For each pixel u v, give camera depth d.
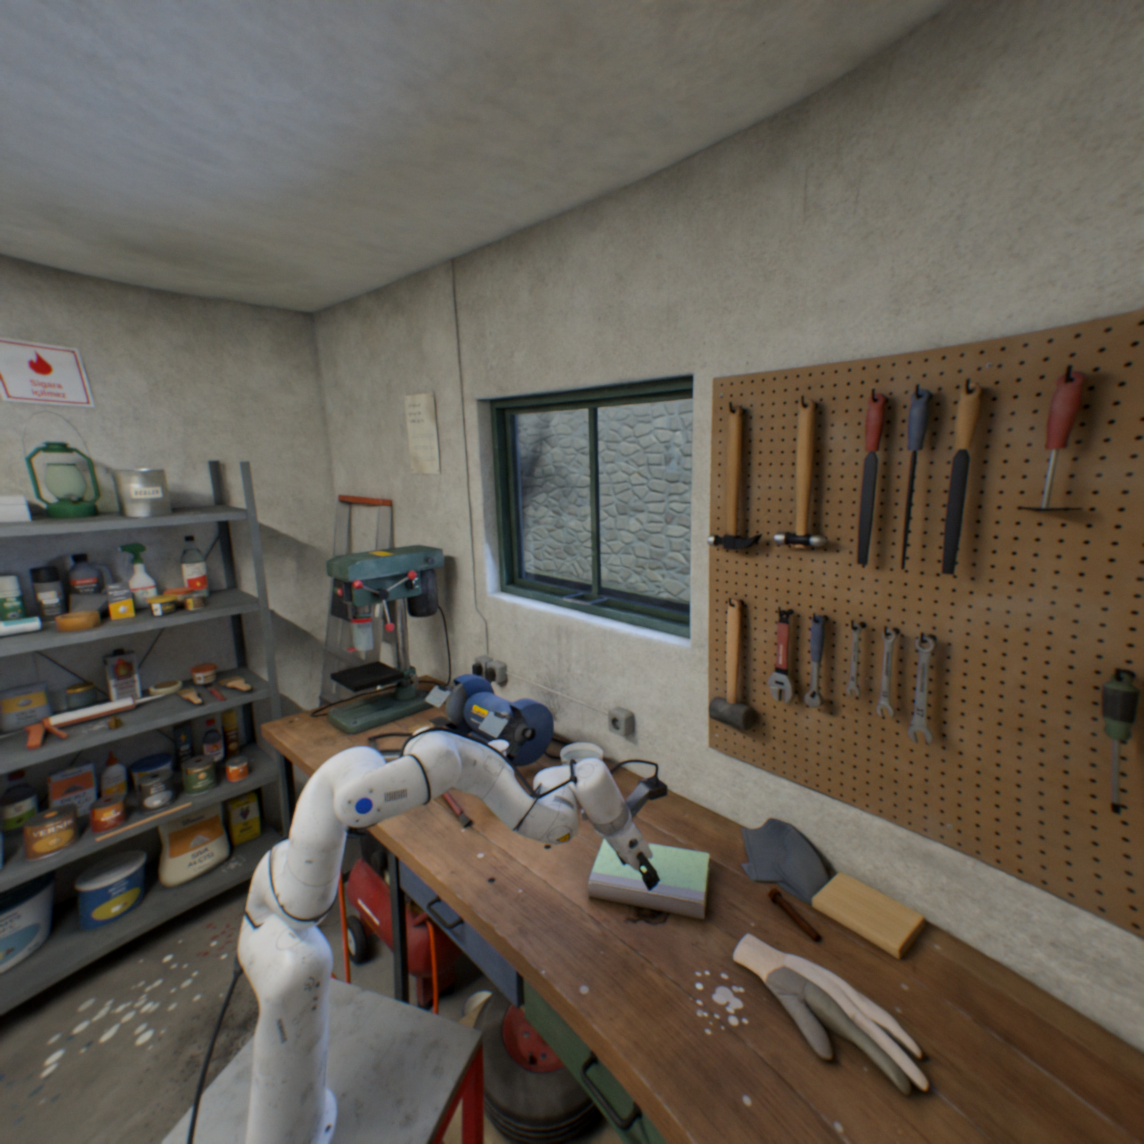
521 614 2.198
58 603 2.428
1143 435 1.007
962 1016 1.174
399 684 2.405
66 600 2.566
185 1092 2.113
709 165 1.445
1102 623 1.063
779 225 1.349
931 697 1.245
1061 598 1.088
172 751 2.854
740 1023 1.124
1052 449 1.038
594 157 1.454
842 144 1.253
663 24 1.062
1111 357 1.018
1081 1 1.065
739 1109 1.016
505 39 1.073
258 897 1.129
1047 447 1.037
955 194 1.142
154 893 2.674
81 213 1.911
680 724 1.744
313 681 3.210
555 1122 1.645
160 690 2.671
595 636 1.937
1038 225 1.079
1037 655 1.121
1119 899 1.133
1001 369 1.097
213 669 2.793
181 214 1.825
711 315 1.489
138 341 2.612
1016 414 1.090
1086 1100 1.108
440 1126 1.163
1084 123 1.053
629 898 1.363
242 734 3.026
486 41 1.077
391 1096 1.189
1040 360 1.065
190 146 1.454
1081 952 1.206
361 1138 1.146
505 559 2.346
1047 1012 1.209
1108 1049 1.180
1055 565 1.085
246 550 2.934
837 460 1.301
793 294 1.346
